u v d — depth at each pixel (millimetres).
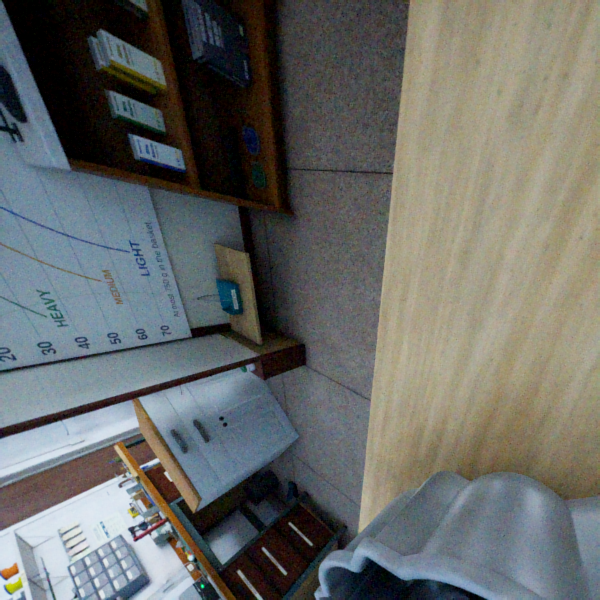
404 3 729
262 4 880
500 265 120
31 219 864
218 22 868
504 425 149
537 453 144
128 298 1135
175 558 2332
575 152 93
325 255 1236
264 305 1687
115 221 1024
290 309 1545
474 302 133
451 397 162
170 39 975
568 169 96
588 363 115
